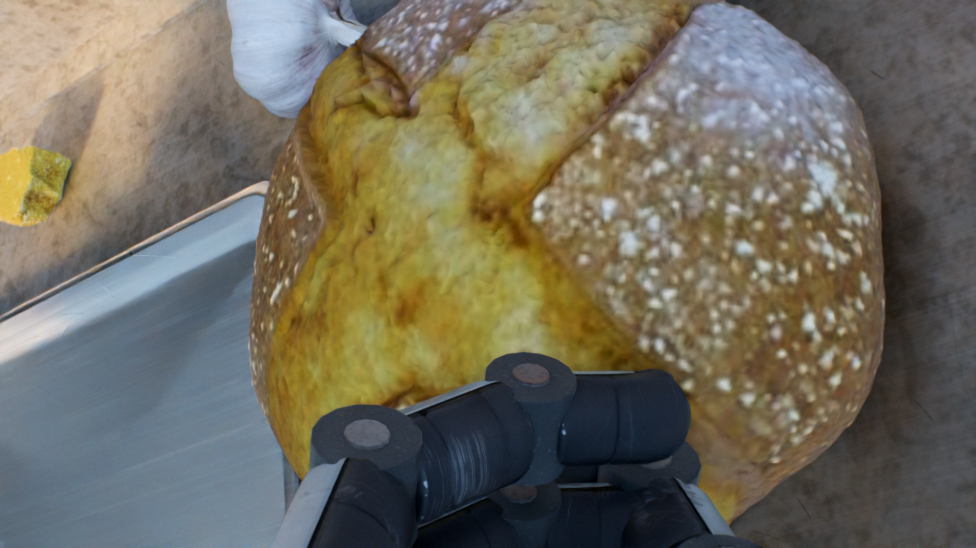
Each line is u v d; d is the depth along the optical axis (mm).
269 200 343
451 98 290
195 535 420
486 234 271
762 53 273
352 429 175
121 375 468
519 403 188
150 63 514
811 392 256
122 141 512
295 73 401
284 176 337
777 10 337
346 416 179
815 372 255
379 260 288
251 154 457
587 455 194
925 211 296
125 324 475
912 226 297
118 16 530
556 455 195
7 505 493
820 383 256
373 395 289
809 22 330
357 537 154
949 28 305
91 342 486
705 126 262
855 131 275
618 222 260
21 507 486
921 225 296
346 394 293
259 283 335
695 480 210
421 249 280
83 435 473
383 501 163
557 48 280
